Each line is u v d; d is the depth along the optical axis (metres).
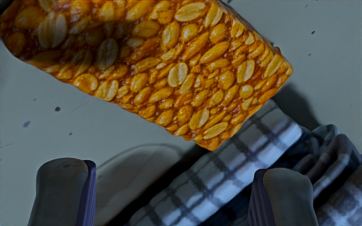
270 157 0.307
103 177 0.294
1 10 0.205
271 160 0.308
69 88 0.245
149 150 0.300
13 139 0.247
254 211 0.189
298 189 0.185
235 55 0.257
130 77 0.233
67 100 0.249
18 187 0.267
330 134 0.335
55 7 0.196
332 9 0.305
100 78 0.225
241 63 0.263
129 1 0.208
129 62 0.228
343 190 0.302
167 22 0.224
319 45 0.319
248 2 0.268
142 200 0.325
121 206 0.319
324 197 0.307
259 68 0.272
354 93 0.373
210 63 0.253
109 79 0.228
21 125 0.244
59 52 0.207
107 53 0.219
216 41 0.246
